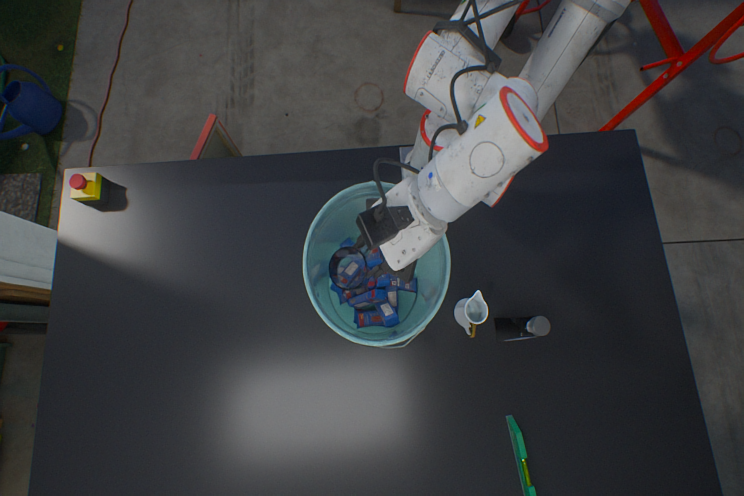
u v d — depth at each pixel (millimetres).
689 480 858
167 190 990
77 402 876
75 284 934
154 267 946
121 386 885
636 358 915
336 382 893
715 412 1677
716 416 1673
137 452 855
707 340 1744
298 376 895
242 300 932
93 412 871
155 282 938
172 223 971
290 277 945
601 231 983
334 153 1020
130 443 859
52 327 911
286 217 979
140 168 1003
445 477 853
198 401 880
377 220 410
